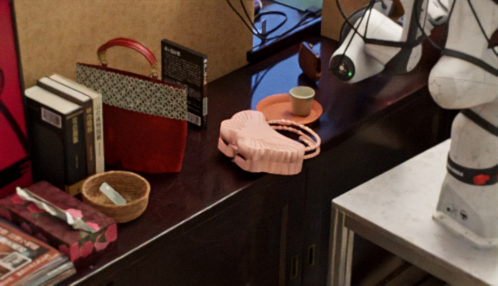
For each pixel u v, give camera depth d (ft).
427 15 10.937
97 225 8.564
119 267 8.616
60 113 8.929
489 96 9.049
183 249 9.143
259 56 11.208
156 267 8.974
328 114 10.413
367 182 10.031
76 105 9.026
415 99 10.873
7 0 8.684
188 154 9.806
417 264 9.359
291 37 11.472
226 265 9.677
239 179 9.504
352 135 10.297
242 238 9.718
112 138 9.571
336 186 10.490
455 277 9.125
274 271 10.213
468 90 8.924
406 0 9.751
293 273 10.419
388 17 10.598
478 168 9.332
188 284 9.388
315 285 10.699
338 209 9.774
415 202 9.792
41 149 9.219
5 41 8.762
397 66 10.093
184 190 9.354
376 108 10.521
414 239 9.352
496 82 9.013
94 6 9.569
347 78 10.203
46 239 8.532
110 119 9.536
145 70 10.241
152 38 10.176
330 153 10.144
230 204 9.342
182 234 9.036
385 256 11.528
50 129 9.073
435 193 9.911
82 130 9.081
